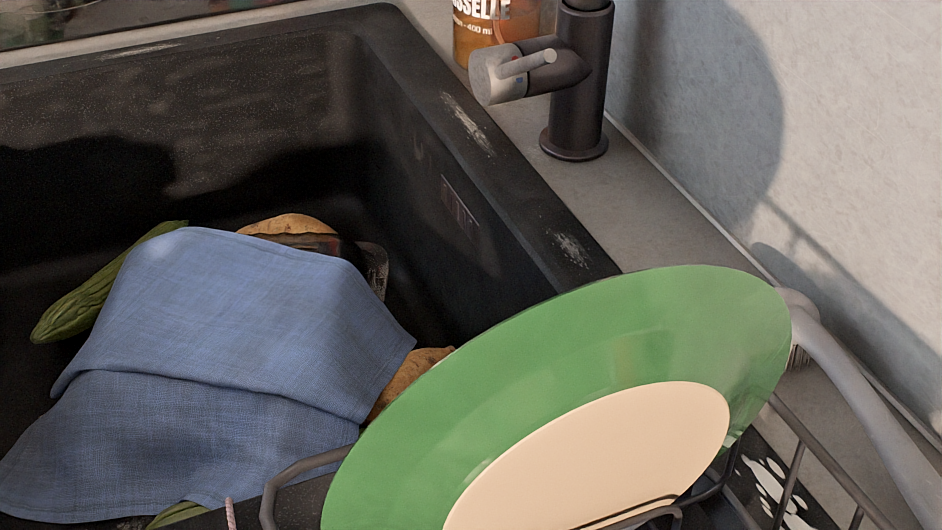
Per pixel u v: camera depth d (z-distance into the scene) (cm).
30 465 82.8
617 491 45.1
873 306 64.4
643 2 79.5
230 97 98.1
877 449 59.0
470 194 81.9
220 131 99.6
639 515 46.3
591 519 46.1
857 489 46.2
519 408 38.5
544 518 44.1
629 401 39.9
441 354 87.5
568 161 83.4
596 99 81.0
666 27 77.5
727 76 72.2
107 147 96.0
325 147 105.2
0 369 90.8
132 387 79.5
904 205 59.9
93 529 78.7
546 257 73.5
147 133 96.8
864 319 65.5
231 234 92.1
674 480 46.7
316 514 56.9
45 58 94.0
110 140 95.7
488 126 85.9
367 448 38.5
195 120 97.9
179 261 90.0
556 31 78.8
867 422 59.5
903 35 56.9
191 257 90.3
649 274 38.0
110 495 79.7
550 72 77.8
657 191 80.7
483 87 77.6
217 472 79.4
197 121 98.1
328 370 79.8
